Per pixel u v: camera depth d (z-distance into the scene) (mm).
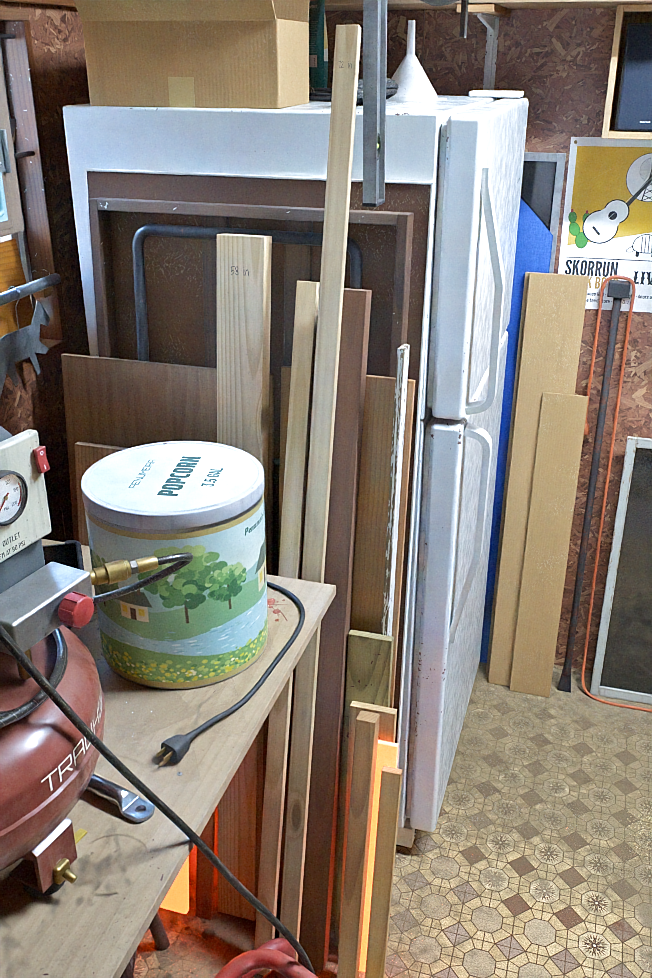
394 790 1768
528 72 2269
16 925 984
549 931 2044
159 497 1275
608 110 2083
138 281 1730
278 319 1719
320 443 1630
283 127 1607
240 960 1260
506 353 2375
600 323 2465
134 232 1743
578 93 2256
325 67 1990
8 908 1004
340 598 1725
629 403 2530
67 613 962
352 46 1479
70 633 1120
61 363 1963
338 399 1632
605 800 2404
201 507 1247
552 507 2588
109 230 1749
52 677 984
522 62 2264
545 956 1987
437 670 1983
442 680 1991
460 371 1695
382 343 1677
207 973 1948
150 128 1677
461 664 2281
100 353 1800
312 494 1653
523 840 2281
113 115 1687
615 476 2626
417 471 1803
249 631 1374
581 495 2679
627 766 2519
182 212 1654
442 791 2231
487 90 2117
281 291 1699
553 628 2707
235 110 1620
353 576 1785
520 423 2547
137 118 1676
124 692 1344
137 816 1115
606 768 2511
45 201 1831
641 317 2428
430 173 1567
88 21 1634
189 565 1265
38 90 1769
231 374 1680
